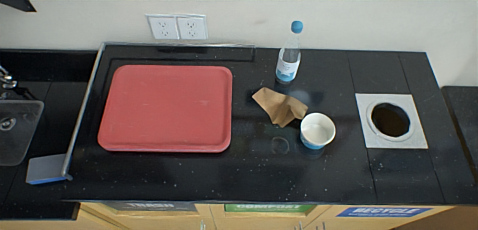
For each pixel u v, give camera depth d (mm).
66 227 1118
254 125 884
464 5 882
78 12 908
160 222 1134
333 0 868
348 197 789
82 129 861
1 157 997
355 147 859
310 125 881
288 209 977
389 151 856
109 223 1130
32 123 1061
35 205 870
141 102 892
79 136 850
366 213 973
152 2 876
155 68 932
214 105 895
